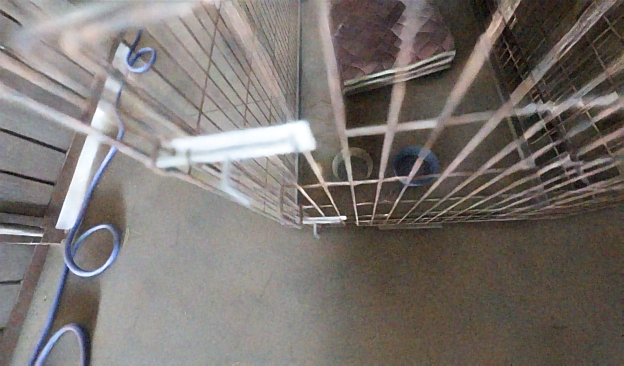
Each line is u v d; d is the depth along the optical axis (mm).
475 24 846
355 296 673
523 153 663
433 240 668
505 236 627
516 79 758
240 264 796
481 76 776
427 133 760
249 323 725
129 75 121
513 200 636
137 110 166
